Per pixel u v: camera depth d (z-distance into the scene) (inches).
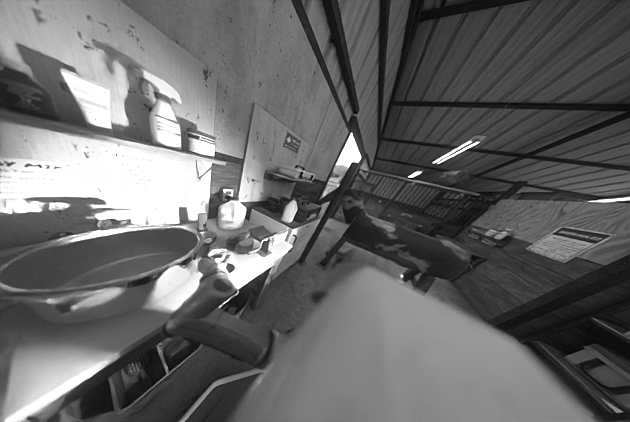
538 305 51.93
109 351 10.10
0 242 14.32
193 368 26.56
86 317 10.82
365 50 47.92
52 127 10.01
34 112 11.04
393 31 55.03
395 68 77.08
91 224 18.57
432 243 51.87
